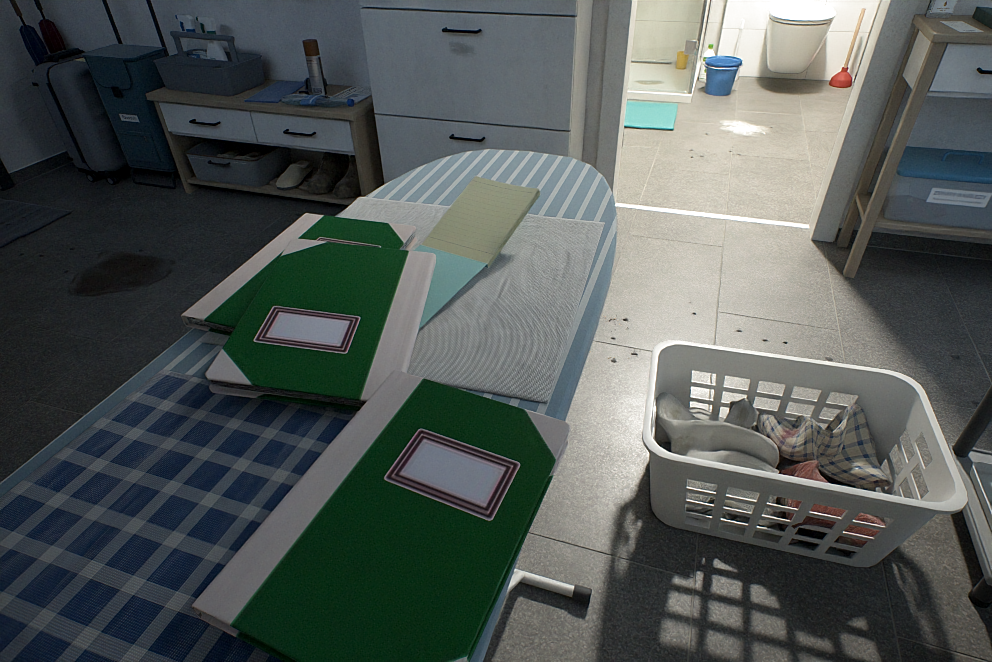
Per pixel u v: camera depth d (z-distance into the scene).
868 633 1.207
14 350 1.989
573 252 0.710
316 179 2.732
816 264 2.313
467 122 2.364
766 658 1.172
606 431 1.647
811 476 1.292
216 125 2.669
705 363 1.515
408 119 2.425
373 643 0.332
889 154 1.976
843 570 1.313
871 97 2.126
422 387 0.482
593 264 0.689
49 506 0.434
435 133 2.423
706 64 3.972
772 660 1.169
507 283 0.660
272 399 0.498
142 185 3.039
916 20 1.934
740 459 1.378
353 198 2.719
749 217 2.635
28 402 1.790
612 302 2.140
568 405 0.518
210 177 2.881
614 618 1.237
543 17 2.055
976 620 1.226
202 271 2.365
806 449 1.350
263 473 0.453
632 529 1.402
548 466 0.423
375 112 2.454
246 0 2.658
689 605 1.256
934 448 1.245
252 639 0.344
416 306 0.583
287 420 0.497
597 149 2.530
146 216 2.760
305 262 0.619
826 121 3.580
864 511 1.184
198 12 2.764
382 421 0.454
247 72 2.654
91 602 0.376
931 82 1.837
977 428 1.372
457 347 0.572
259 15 2.678
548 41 2.093
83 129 2.852
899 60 2.053
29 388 1.839
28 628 0.365
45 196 2.949
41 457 0.475
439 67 2.265
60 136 2.933
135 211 2.803
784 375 1.474
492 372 0.542
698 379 1.808
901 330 1.977
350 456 0.428
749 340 1.952
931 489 1.221
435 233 0.720
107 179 3.029
